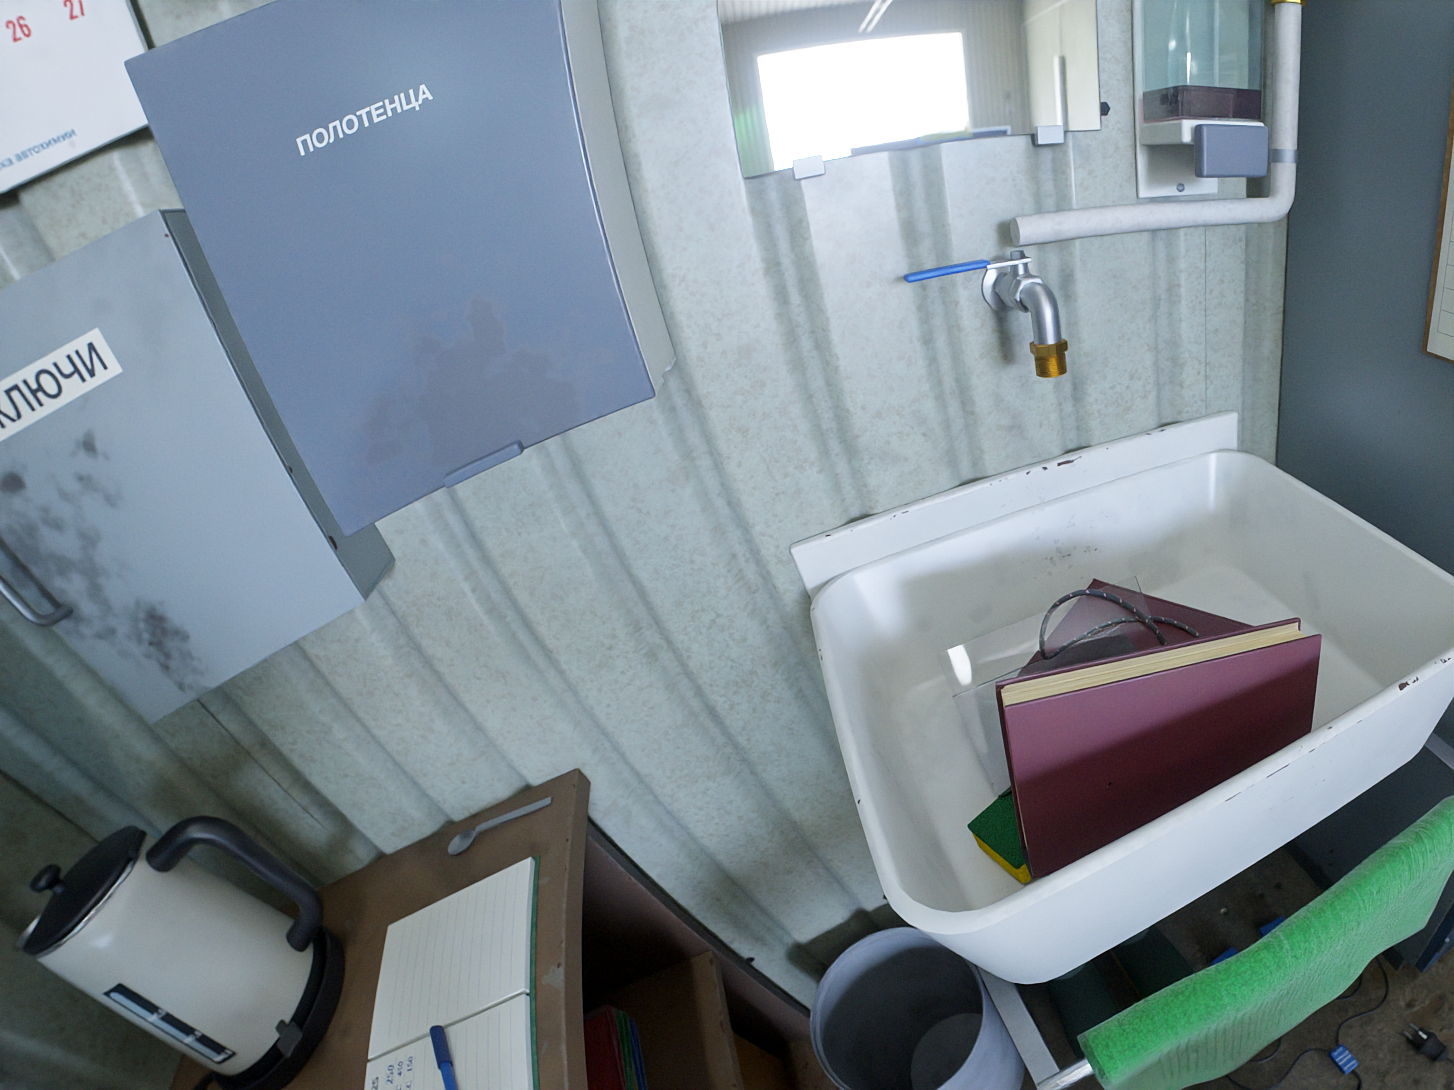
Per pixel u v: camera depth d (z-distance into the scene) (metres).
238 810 0.214
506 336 0.236
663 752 0.534
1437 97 0.442
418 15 0.113
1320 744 0.416
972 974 0.828
